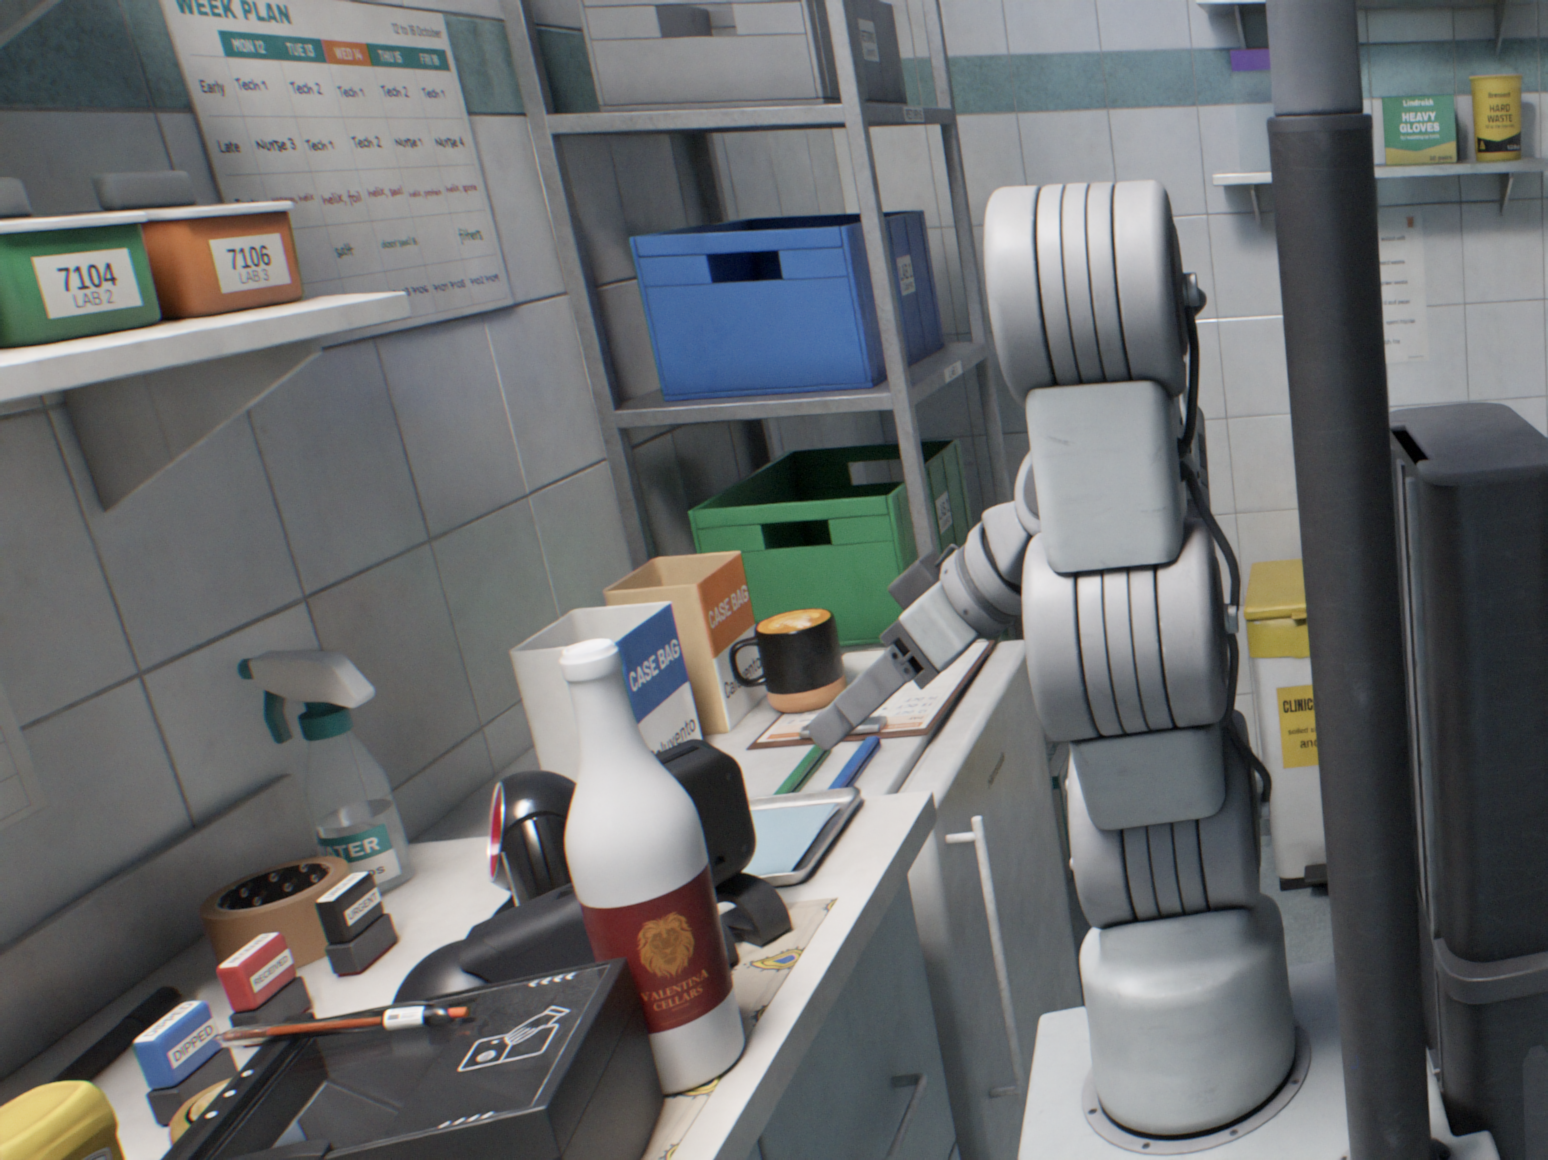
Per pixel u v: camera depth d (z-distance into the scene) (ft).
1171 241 2.283
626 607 5.158
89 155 3.743
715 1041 3.170
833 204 9.281
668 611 5.141
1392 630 2.302
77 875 3.569
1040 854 6.440
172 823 3.861
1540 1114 2.898
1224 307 10.083
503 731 5.363
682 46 5.927
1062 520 2.306
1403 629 3.041
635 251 6.130
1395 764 2.362
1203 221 9.885
